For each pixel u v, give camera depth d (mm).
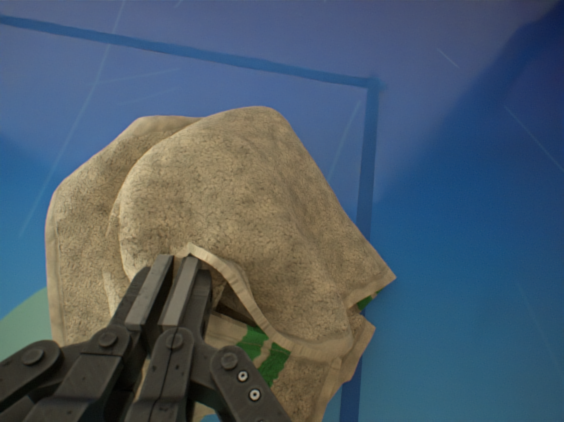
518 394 214
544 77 325
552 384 218
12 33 298
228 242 146
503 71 324
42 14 310
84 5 318
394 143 282
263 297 165
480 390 214
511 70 326
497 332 228
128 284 184
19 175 247
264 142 192
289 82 300
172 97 284
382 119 291
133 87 285
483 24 349
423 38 334
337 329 149
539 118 305
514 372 219
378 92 302
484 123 298
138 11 320
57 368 88
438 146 285
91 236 227
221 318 142
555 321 234
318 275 155
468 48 333
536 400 214
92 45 300
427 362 218
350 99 297
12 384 80
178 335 95
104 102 277
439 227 256
